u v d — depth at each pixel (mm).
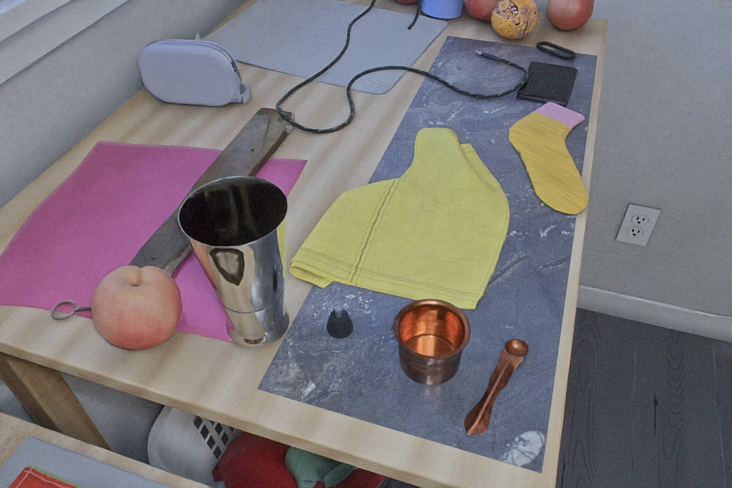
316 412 525
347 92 907
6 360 702
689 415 1392
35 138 795
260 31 1078
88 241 687
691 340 1546
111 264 659
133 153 811
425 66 973
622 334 1564
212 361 565
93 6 825
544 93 884
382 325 592
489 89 916
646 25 1099
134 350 576
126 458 549
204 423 1230
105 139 838
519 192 737
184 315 605
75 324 600
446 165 738
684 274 1450
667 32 1095
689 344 1537
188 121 867
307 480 1163
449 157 740
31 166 799
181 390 543
